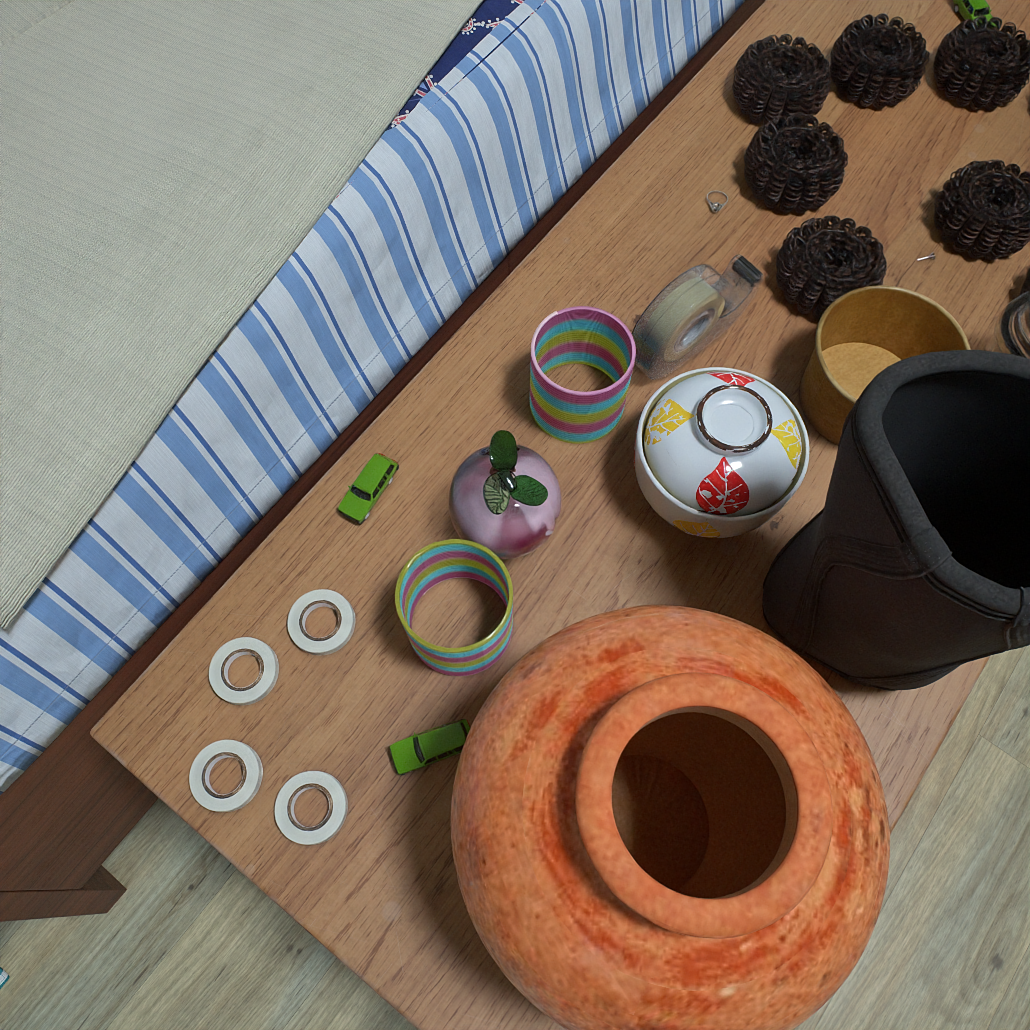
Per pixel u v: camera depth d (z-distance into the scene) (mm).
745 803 561
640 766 592
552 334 674
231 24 734
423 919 567
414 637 560
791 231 737
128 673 716
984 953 968
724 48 861
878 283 714
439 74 732
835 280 709
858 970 963
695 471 586
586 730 414
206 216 656
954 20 877
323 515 675
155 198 659
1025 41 806
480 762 437
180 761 606
